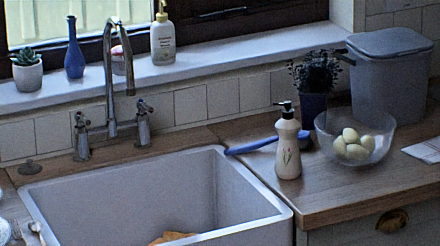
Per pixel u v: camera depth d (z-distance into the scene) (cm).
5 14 311.7
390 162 298.3
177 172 311.5
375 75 311.7
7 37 313.8
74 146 305.9
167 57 318.8
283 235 275.1
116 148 313.5
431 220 296.2
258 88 330.0
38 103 300.9
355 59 319.1
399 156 301.5
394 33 324.7
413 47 313.1
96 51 323.5
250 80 328.2
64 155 310.6
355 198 280.0
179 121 322.6
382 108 315.1
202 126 325.4
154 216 312.3
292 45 330.8
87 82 309.4
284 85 333.2
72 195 300.6
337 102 338.1
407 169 293.9
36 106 300.9
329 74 314.0
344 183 287.9
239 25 339.7
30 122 304.4
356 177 290.8
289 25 346.6
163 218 313.6
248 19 340.3
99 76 313.3
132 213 309.3
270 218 274.6
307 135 306.9
